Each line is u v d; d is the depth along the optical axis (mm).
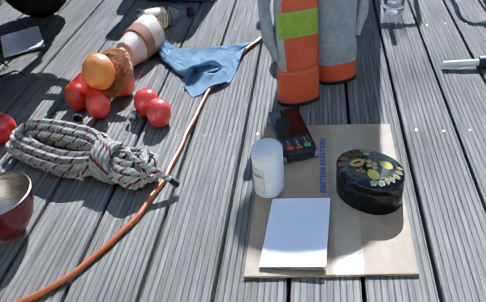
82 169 955
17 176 875
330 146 1043
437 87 1227
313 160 1008
